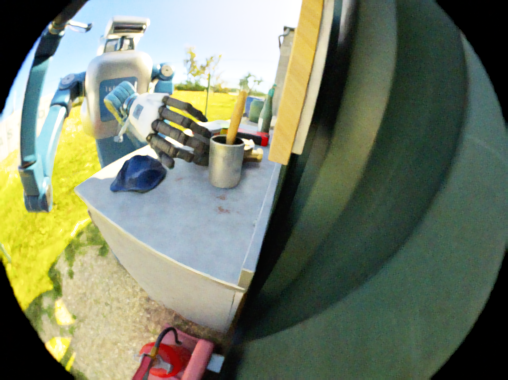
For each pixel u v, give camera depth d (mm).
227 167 312
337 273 142
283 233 337
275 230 616
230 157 302
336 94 168
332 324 55
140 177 269
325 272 170
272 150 133
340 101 150
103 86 357
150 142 281
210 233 233
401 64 74
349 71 126
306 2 60
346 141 158
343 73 143
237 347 334
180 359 288
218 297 241
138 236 193
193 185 328
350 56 118
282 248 289
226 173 319
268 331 277
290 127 120
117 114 304
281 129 122
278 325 239
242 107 320
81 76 260
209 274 177
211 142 299
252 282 875
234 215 276
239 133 614
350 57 118
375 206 116
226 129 676
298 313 187
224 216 270
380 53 89
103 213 203
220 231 240
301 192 273
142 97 281
